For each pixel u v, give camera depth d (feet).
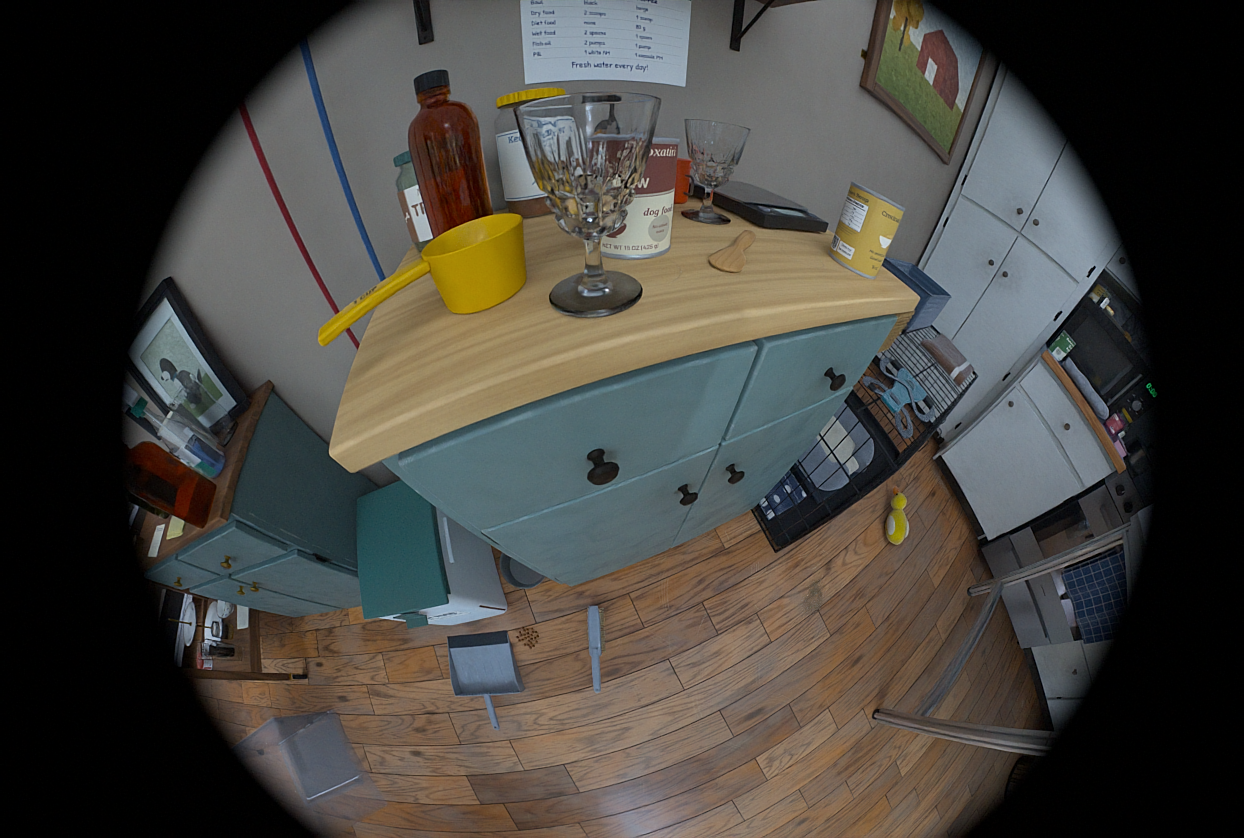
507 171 0.884
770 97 1.055
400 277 0.468
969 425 2.968
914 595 2.621
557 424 0.734
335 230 0.820
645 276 0.735
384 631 2.272
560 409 0.696
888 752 1.407
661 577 3.019
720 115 1.165
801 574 2.986
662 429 0.960
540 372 0.560
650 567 3.079
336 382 1.486
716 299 0.685
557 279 0.726
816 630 2.584
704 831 1.194
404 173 0.840
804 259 0.924
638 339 0.600
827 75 0.853
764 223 1.042
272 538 0.872
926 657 2.065
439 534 1.919
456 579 1.903
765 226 1.058
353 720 1.415
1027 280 1.400
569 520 1.249
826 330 0.905
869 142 1.374
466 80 0.595
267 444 0.993
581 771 1.697
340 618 2.182
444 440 0.618
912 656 2.133
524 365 0.544
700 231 0.976
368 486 2.259
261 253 0.561
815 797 1.277
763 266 0.830
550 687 2.268
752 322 0.688
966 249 2.145
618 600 2.867
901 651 2.216
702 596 2.900
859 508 3.419
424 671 2.116
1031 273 1.299
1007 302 1.842
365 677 1.838
